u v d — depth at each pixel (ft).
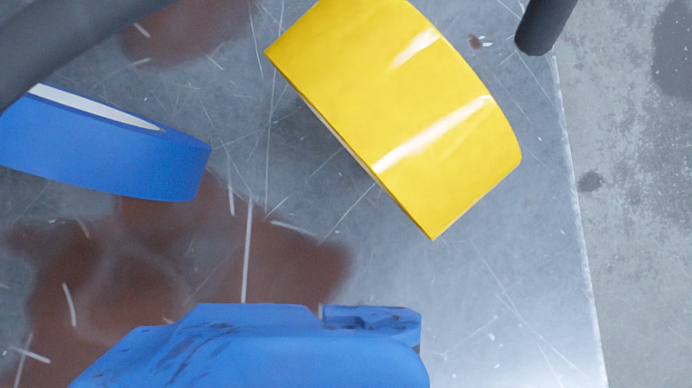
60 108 0.628
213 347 0.329
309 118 1.024
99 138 0.653
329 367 0.330
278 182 1.033
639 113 3.919
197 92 1.016
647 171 3.955
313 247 1.043
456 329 1.063
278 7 1.006
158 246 1.038
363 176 1.035
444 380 1.071
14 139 0.619
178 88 1.015
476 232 1.047
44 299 1.042
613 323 4.046
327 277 1.048
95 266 1.039
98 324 1.048
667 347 4.068
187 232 1.036
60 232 1.032
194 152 0.772
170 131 0.889
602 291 4.024
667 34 3.875
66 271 1.039
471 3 1.011
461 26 1.014
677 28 3.873
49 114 0.625
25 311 1.045
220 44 1.010
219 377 0.329
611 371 4.076
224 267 1.043
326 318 0.380
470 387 1.073
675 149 3.945
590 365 1.073
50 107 0.624
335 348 0.330
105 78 1.011
